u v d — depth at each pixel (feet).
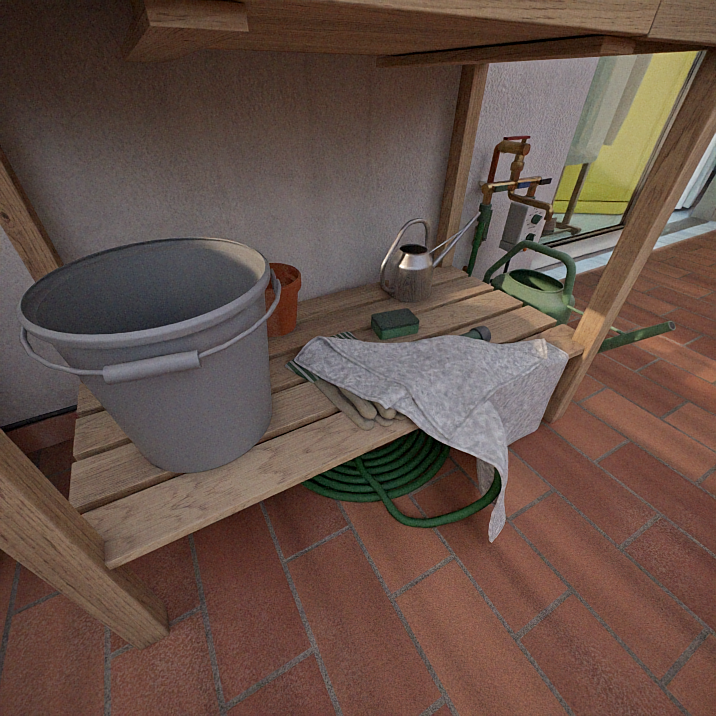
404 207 3.184
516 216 3.403
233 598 1.940
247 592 1.963
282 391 2.115
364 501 2.360
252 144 2.343
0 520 1.007
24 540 1.082
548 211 2.943
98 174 2.051
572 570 2.053
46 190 1.981
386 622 1.854
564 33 1.221
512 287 3.325
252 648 1.768
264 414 1.783
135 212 2.236
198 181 2.309
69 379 2.593
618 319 4.257
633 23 1.147
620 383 3.342
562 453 2.706
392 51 1.876
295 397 2.074
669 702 1.614
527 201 3.078
